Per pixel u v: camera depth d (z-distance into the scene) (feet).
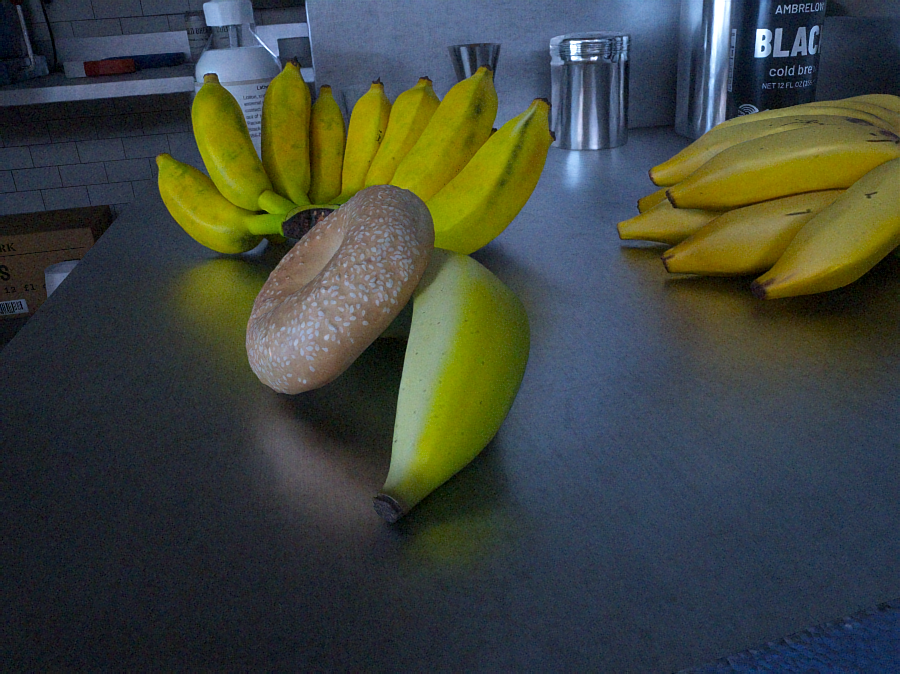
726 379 0.877
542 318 1.075
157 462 0.787
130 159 8.811
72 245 7.640
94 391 0.948
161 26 8.362
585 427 0.799
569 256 1.320
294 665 0.532
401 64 2.281
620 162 2.013
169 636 0.564
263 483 0.740
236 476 0.754
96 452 0.812
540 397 0.864
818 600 0.558
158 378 0.971
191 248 1.509
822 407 0.807
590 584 0.587
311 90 8.882
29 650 0.559
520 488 0.707
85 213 8.174
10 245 7.518
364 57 2.256
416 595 0.587
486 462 0.750
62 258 7.664
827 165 1.114
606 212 1.568
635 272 1.226
